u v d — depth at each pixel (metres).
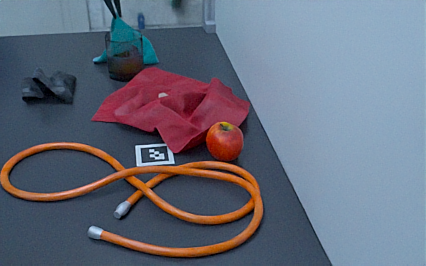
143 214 0.797
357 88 0.591
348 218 0.645
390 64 0.513
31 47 1.339
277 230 0.771
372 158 0.568
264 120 1.007
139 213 0.799
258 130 1.009
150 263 0.712
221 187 0.856
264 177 0.881
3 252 0.726
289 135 0.857
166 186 0.856
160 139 0.977
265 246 0.742
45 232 0.761
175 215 0.778
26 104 1.084
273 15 0.892
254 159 0.925
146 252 0.723
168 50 1.334
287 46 0.830
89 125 1.016
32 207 0.807
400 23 0.489
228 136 0.886
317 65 0.708
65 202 0.819
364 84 0.573
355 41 0.586
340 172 0.659
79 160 0.916
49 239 0.748
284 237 0.758
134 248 0.726
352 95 0.606
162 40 1.390
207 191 0.847
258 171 0.895
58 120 1.031
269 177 0.881
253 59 1.054
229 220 0.778
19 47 1.338
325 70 0.681
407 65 0.483
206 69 1.240
